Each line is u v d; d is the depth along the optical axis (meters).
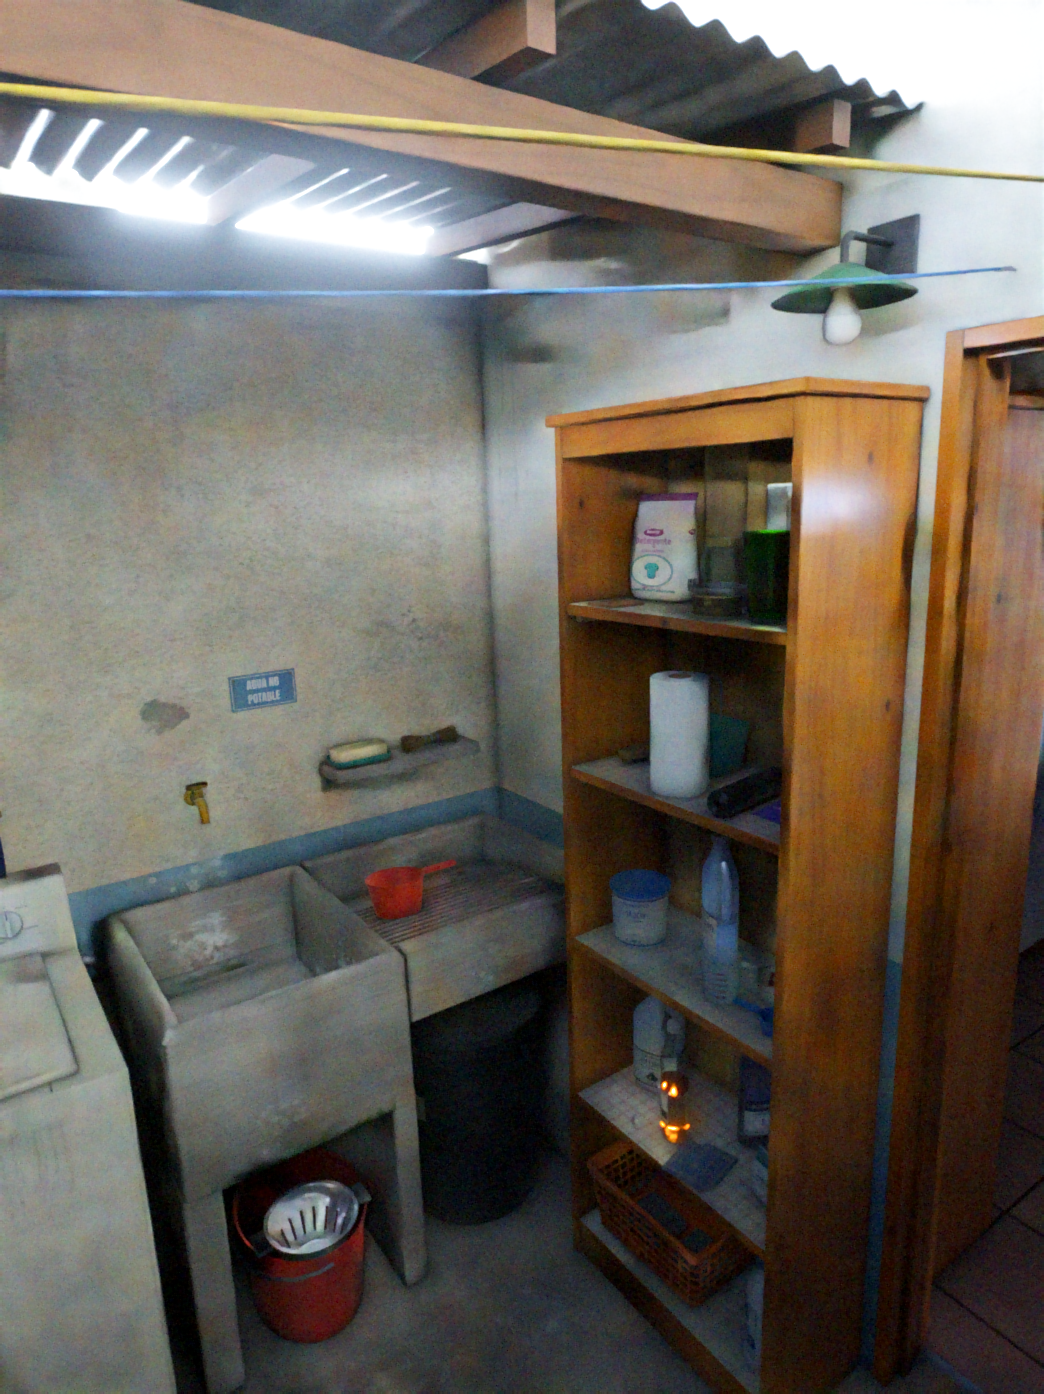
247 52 0.919
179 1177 1.657
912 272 1.393
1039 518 1.741
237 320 2.045
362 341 2.226
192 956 2.181
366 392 2.254
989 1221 2.168
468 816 2.646
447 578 2.480
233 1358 1.820
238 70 0.917
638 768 1.847
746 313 1.681
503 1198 2.243
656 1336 1.925
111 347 1.905
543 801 2.509
